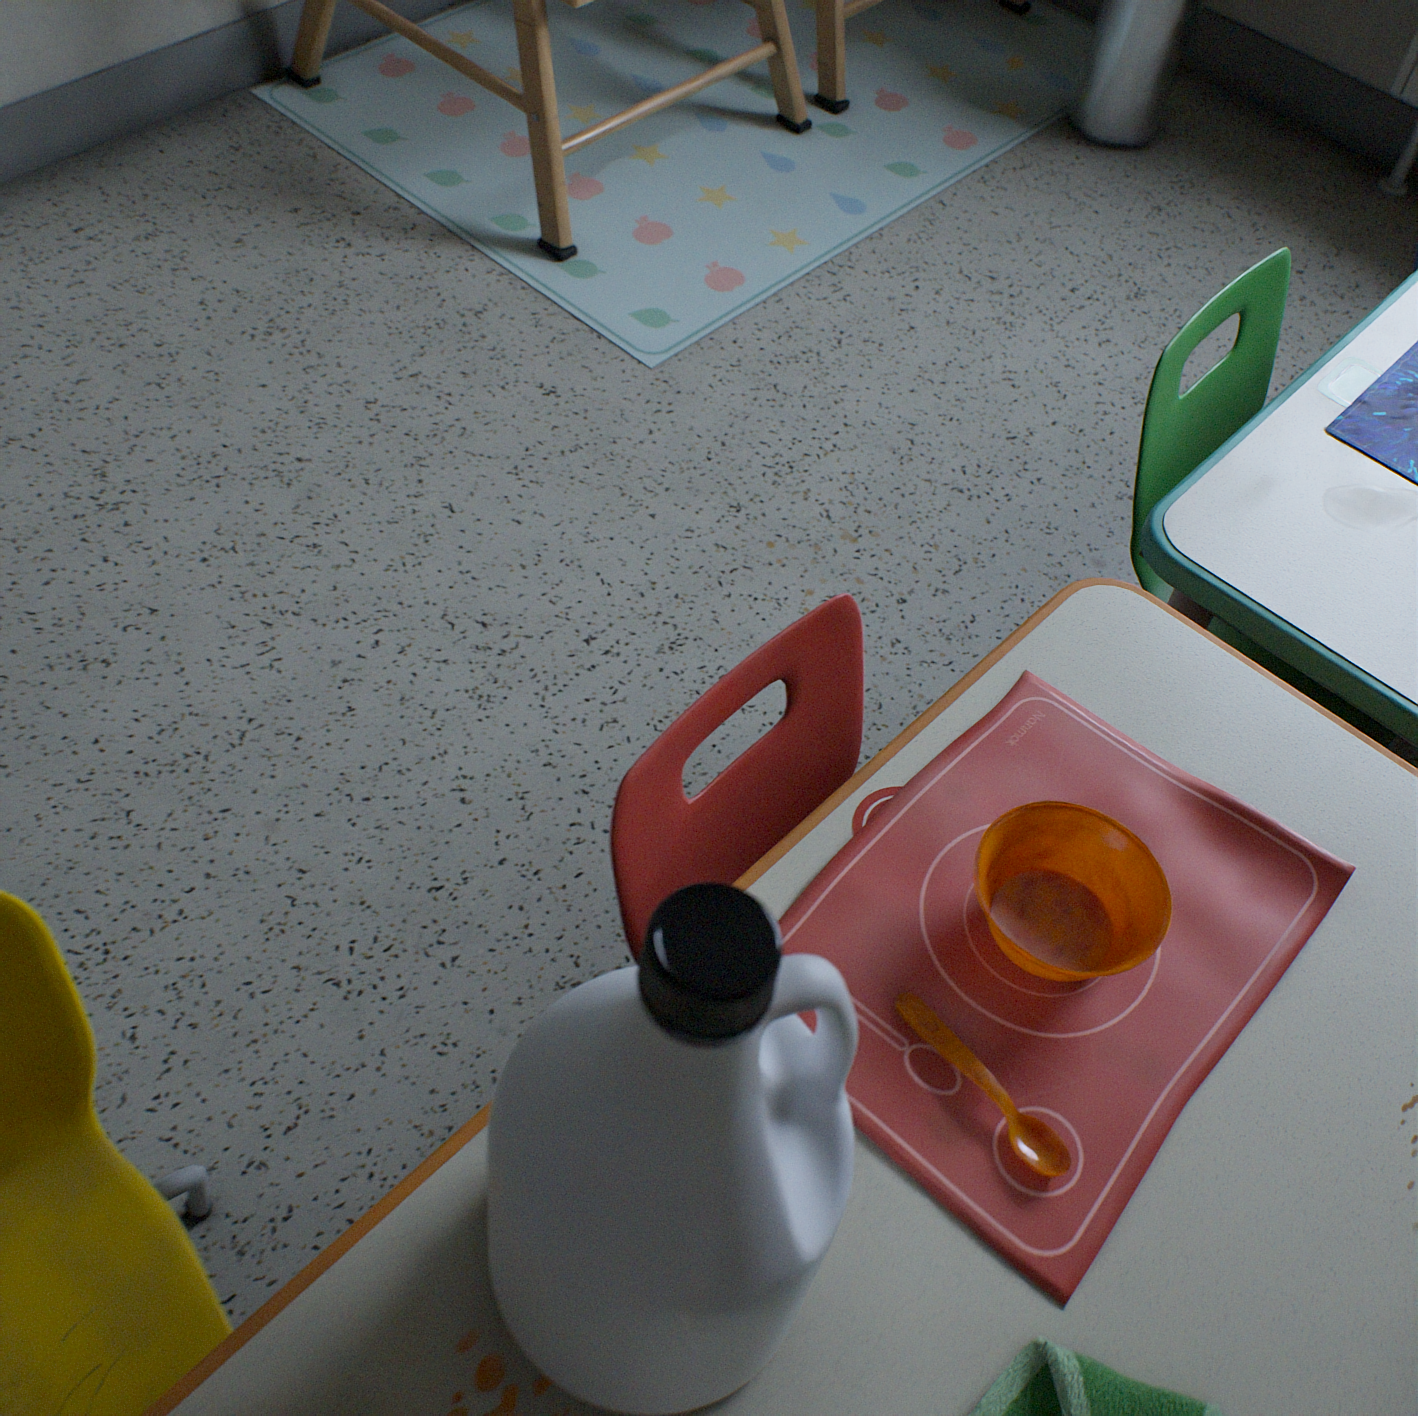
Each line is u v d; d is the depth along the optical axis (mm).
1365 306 2268
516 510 1836
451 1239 791
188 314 2005
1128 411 2062
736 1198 616
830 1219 664
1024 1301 799
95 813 1518
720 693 1021
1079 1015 905
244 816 1532
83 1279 971
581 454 1908
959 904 946
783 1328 719
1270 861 985
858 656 1130
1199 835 996
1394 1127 881
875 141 2421
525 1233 642
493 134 2332
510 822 1557
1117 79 2391
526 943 1472
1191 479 1220
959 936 932
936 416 2018
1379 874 993
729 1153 609
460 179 2250
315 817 1539
